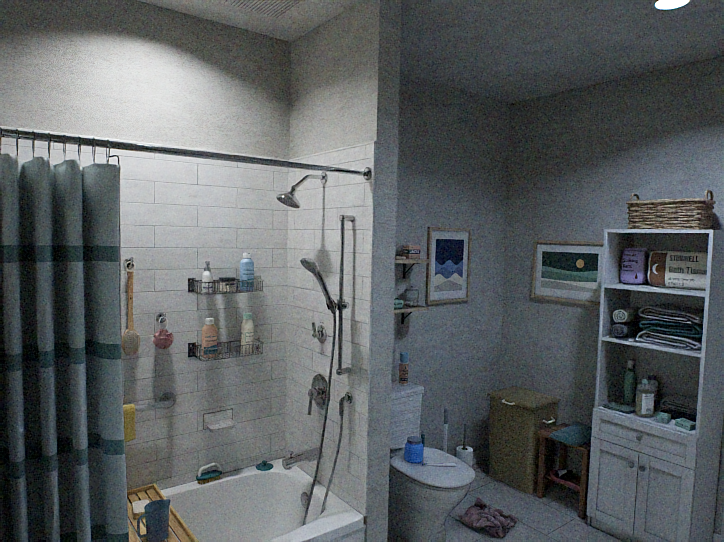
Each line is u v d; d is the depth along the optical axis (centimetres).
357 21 225.0
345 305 224.2
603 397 301.8
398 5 218.5
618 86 319.4
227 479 258.6
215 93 249.9
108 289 154.9
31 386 152.3
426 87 333.3
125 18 223.2
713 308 255.1
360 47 223.6
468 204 364.7
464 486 265.9
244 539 260.6
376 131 215.9
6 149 199.6
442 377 360.1
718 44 258.3
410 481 272.7
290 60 273.1
